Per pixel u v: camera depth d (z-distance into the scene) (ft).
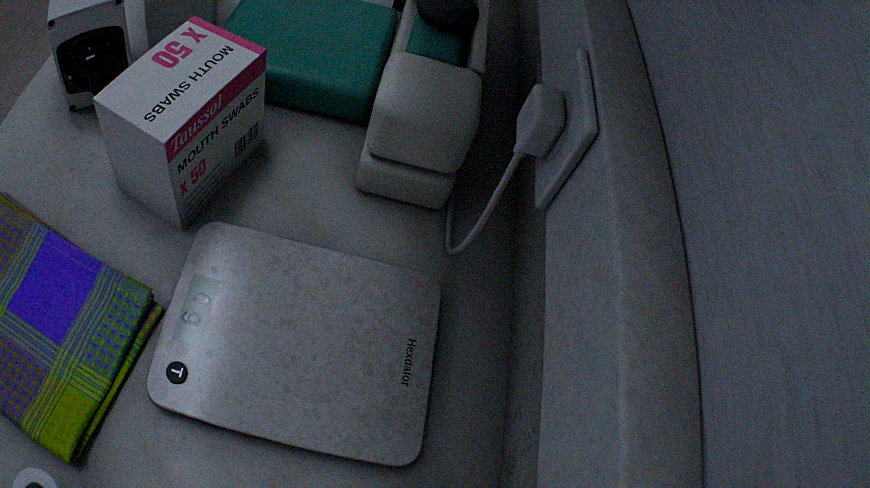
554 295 1.073
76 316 1.225
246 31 1.761
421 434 1.314
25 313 1.165
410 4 2.068
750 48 0.789
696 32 0.985
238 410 1.225
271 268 1.446
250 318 1.357
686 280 0.864
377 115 1.444
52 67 1.671
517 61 2.299
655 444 0.690
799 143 0.644
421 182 1.632
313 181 1.700
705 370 0.769
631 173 0.964
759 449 0.590
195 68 1.312
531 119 1.133
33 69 5.133
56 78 1.650
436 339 1.528
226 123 1.425
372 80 1.774
